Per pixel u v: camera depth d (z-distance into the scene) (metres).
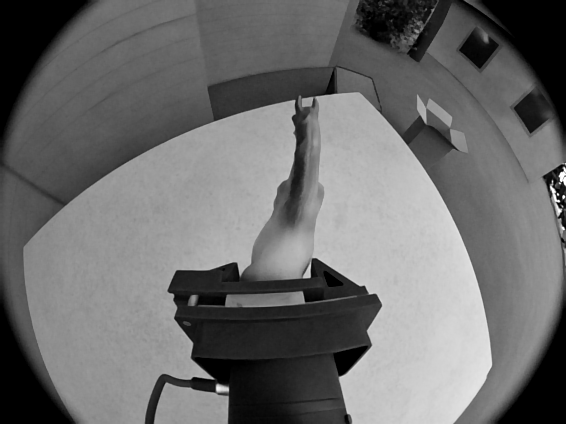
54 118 0.351
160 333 0.285
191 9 0.385
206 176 0.401
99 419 0.142
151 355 0.264
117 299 0.288
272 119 0.477
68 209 0.320
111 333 0.258
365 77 1.355
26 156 0.311
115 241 0.326
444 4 1.182
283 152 0.444
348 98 0.560
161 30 0.407
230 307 0.083
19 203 0.323
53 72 0.198
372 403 0.275
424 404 0.266
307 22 1.174
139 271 0.317
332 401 0.053
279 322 0.080
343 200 0.422
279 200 0.145
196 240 0.356
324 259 0.375
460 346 0.330
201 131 0.440
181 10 0.367
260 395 0.053
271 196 0.404
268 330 0.077
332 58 1.737
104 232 0.326
